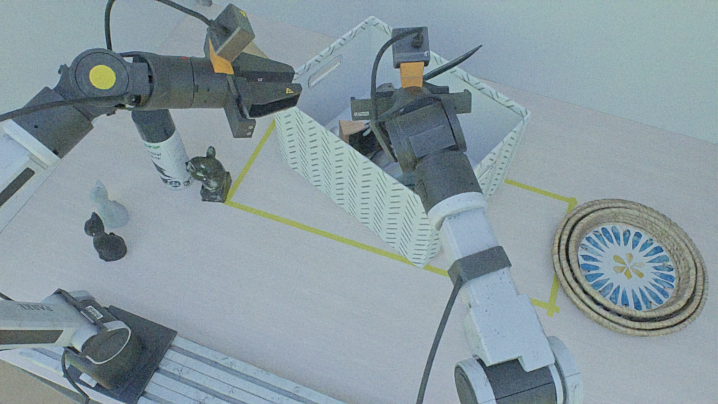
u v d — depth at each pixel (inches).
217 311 38.53
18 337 25.15
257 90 25.12
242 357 36.84
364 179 37.37
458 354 37.32
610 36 43.39
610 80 46.60
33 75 39.77
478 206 20.12
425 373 18.54
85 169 44.76
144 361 34.56
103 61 21.46
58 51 41.25
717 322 39.03
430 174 20.53
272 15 54.65
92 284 39.39
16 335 24.98
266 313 38.55
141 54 22.59
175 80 23.07
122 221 41.51
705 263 41.55
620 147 47.41
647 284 39.60
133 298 38.90
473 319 18.35
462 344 37.70
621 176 45.74
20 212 42.44
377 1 48.74
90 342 28.51
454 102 26.97
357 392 35.80
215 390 34.23
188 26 54.32
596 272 40.01
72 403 64.40
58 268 39.99
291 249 41.30
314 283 39.86
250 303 38.91
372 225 41.33
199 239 41.56
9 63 37.56
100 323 29.05
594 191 44.86
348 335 37.84
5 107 38.37
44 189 43.63
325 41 53.65
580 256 40.69
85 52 21.15
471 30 47.62
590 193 44.74
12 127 20.54
